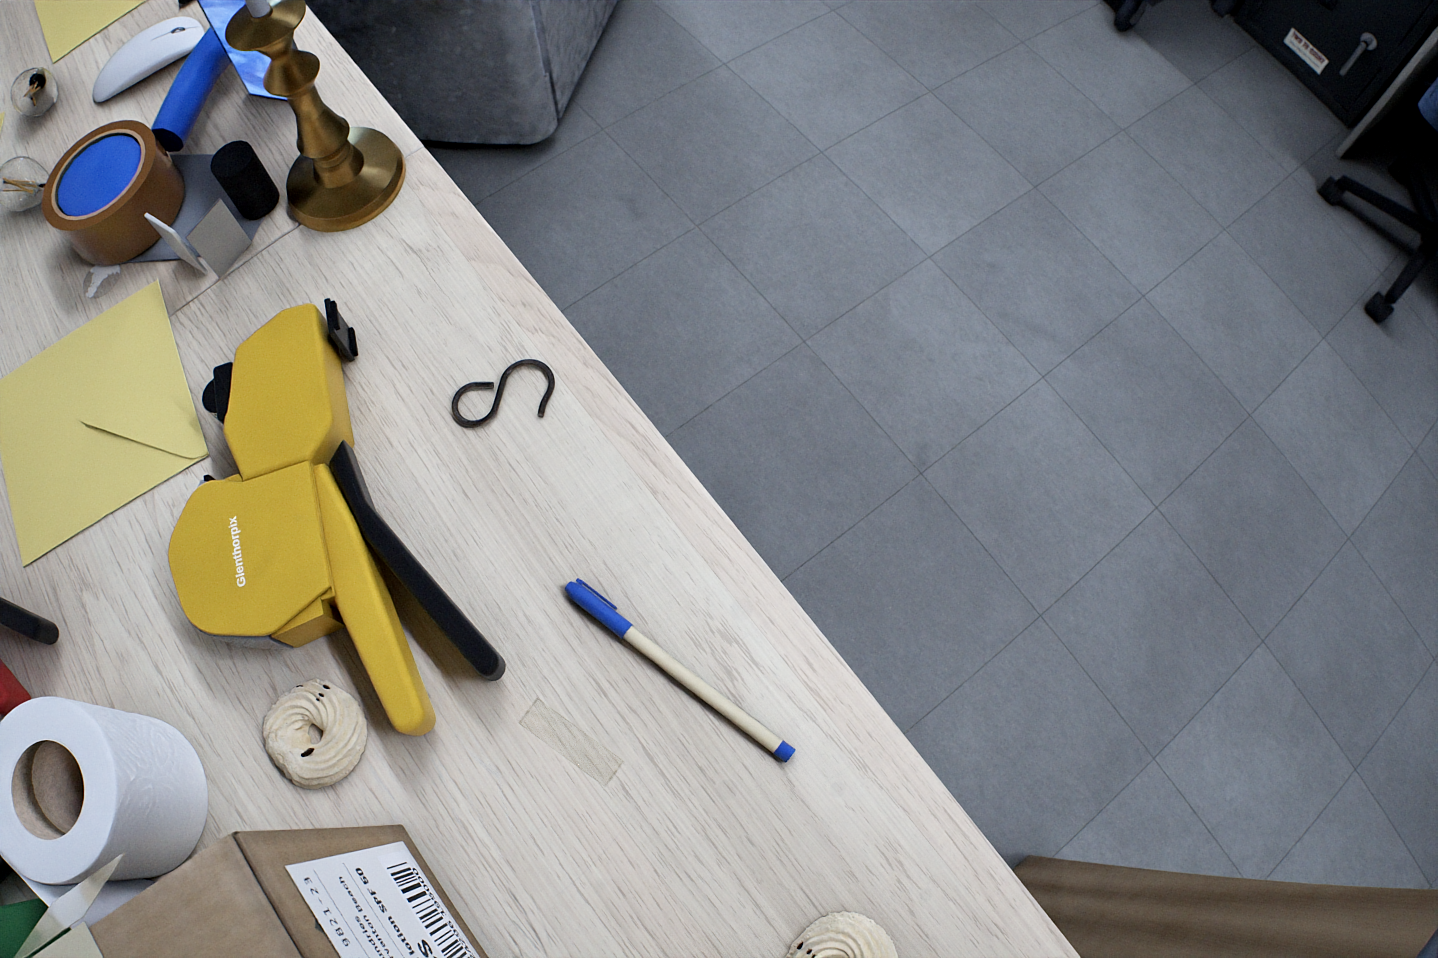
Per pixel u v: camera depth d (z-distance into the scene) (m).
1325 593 1.418
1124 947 0.783
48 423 0.532
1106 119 1.724
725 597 0.501
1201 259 1.620
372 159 0.574
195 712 0.479
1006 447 1.496
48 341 0.554
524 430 0.530
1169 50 1.801
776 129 1.695
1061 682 1.378
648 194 1.646
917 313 1.571
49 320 0.559
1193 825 1.305
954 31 1.791
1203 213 1.656
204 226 0.522
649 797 0.469
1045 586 1.425
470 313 0.554
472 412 0.534
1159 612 1.410
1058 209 1.647
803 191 1.649
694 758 0.475
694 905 0.452
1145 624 1.405
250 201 0.557
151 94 0.623
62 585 0.501
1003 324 1.567
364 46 1.403
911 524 1.456
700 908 0.452
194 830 0.450
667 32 1.779
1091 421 1.512
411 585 0.469
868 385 1.528
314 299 0.559
